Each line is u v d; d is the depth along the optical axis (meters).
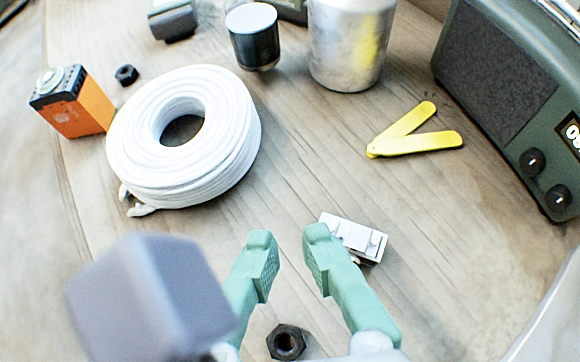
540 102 0.217
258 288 0.163
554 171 0.234
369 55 0.307
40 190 1.370
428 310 0.257
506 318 0.244
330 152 0.331
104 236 0.306
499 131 0.284
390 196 0.306
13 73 1.912
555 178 0.236
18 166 1.458
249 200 0.314
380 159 0.324
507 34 0.217
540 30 0.195
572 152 0.205
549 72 0.196
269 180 0.322
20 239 1.255
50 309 1.101
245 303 0.151
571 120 0.193
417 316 0.256
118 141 0.289
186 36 0.437
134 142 0.291
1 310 1.089
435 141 0.317
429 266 0.274
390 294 0.266
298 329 0.242
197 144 0.282
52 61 0.461
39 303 1.112
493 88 0.265
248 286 0.157
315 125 0.347
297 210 0.306
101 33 0.474
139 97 0.311
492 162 0.315
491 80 0.262
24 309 1.097
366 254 0.252
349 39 0.285
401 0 0.449
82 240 0.307
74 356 1.013
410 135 0.322
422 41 0.402
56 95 0.284
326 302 0.268
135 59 0.426
